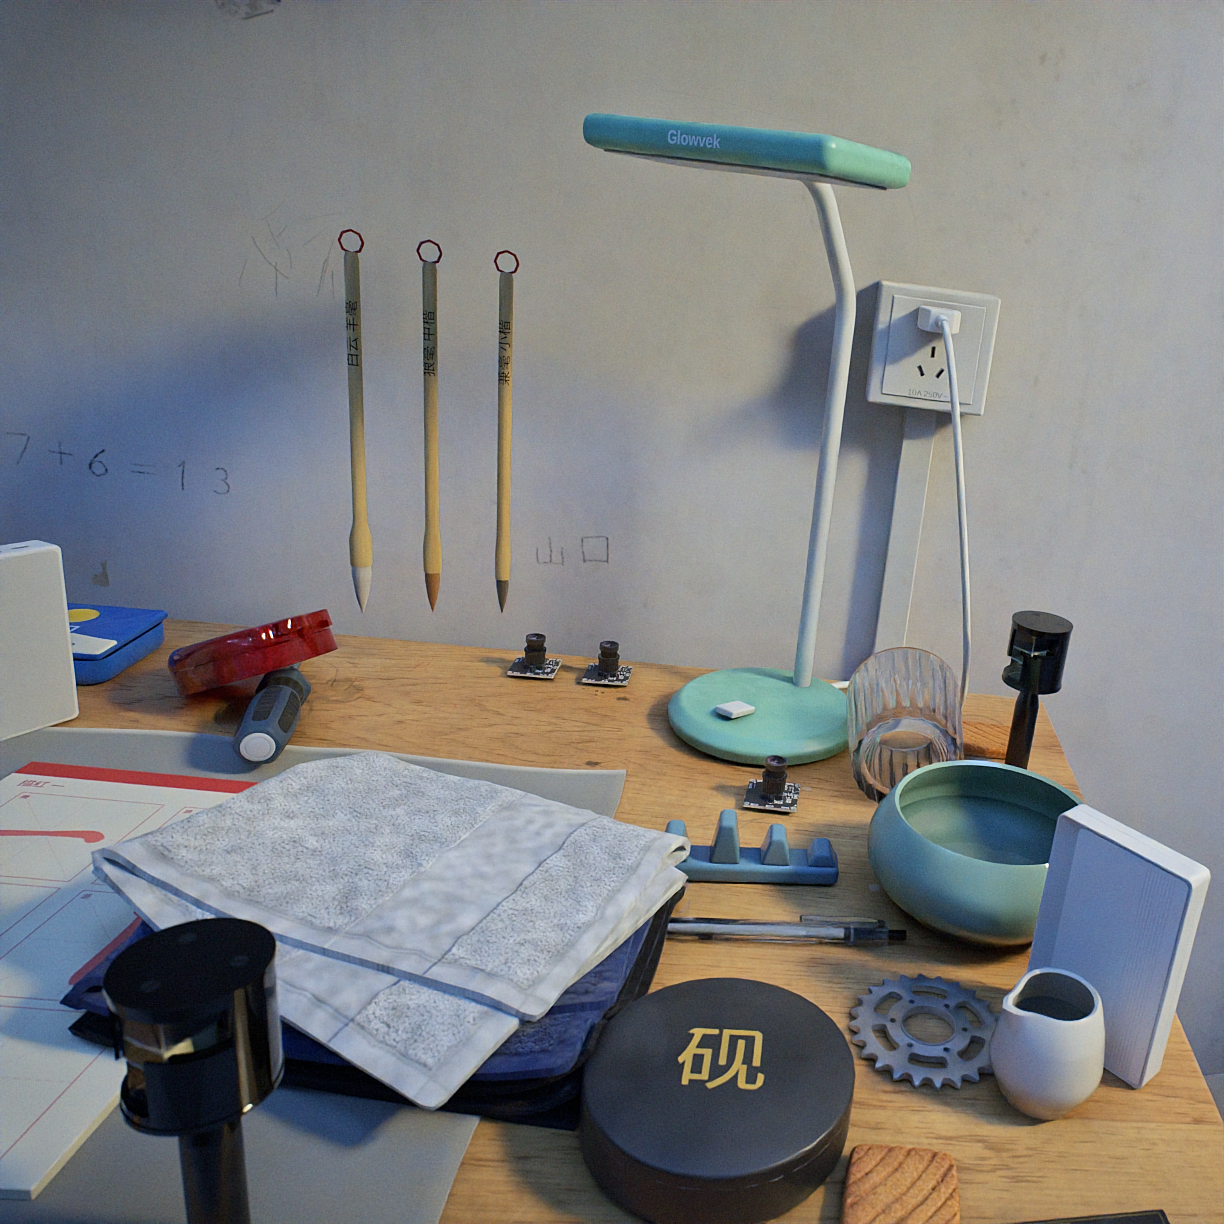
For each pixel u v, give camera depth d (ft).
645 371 2.556
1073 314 2.589
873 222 2.483
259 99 2.304
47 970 1.439
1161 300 2.594
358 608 2.696
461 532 2.652
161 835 1.463
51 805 1.785
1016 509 2.742
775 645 2.816
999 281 2.550
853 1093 1.344
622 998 1.513
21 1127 1.211
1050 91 2.419
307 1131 1.275
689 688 2.460
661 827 2.014
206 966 0.997
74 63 2.255
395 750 2.148
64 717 2.066
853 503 2.704
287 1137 1.264
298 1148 1.252
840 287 2.245
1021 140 2.449
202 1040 1.000
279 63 2.284
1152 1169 1.403
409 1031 1.296
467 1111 1.327
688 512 2.679
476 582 2.697
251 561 2.636
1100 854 1.514
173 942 1.020
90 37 2.242
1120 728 2.977
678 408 2.591
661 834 1.706
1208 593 2.861
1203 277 2.583
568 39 2.311
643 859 1.635
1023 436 2.680
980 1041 1.577
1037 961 1.633
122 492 2.557
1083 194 2.498
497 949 1.418
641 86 2.352
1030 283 2.557
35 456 2.514
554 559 2.693
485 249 2.439
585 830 1.703
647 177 2.414
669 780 2.182
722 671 2.576
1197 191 2.516
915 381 2.496
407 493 2.609
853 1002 1.628
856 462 2.669
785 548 2.729
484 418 2.564
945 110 2.415
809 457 2.656
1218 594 2.864
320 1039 1.275
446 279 2.454
